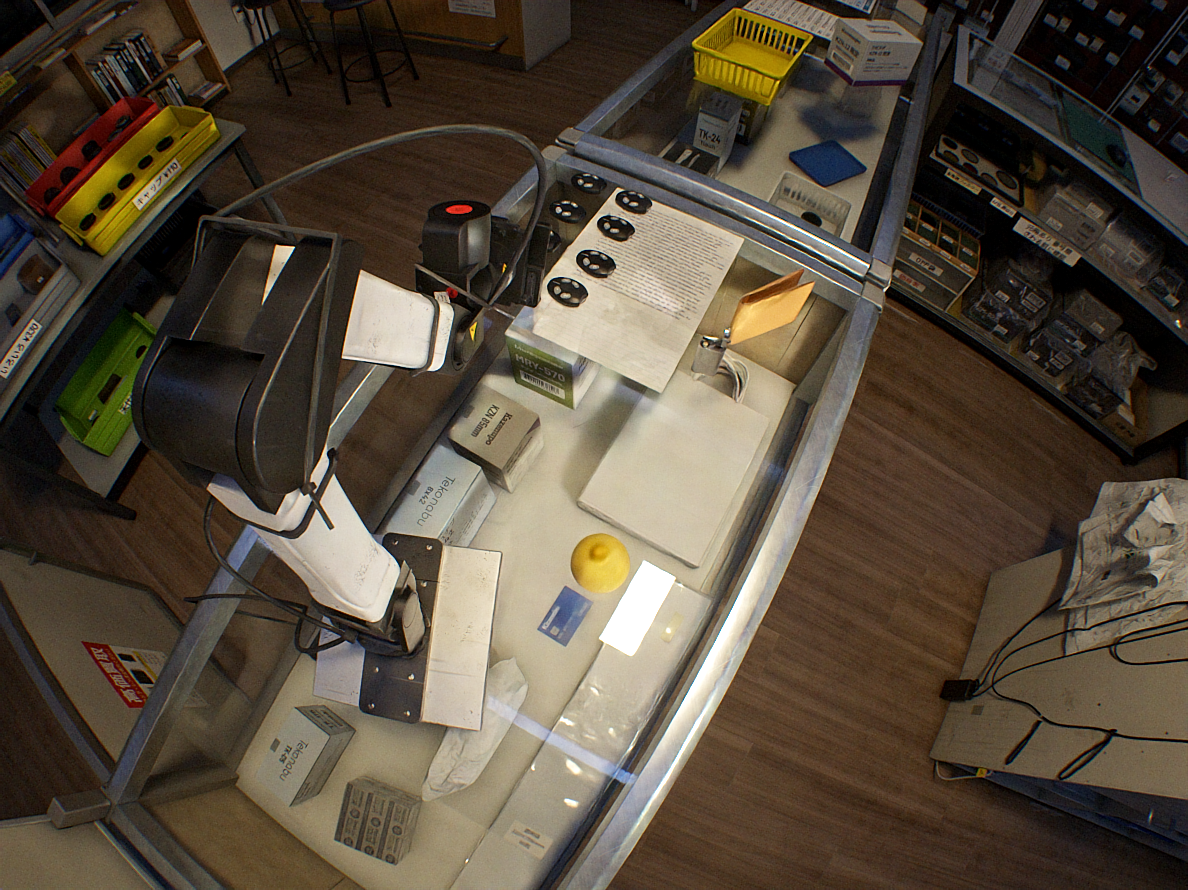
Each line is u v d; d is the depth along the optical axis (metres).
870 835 1.207
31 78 1.377
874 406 1.695
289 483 0.233
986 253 1.703
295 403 0.226
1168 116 1.501
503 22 2.117
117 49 1.684
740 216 0.802
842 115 1.397
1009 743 0.989
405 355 0.380
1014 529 1.538
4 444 1.611
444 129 0.254
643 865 1.202
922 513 1.562
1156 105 1.510
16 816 1.066
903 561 1.507
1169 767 0.529
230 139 1.206
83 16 1.510
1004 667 1.178
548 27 2.282
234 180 2.123
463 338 0.450
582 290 0.708
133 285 1.664
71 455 1.398
